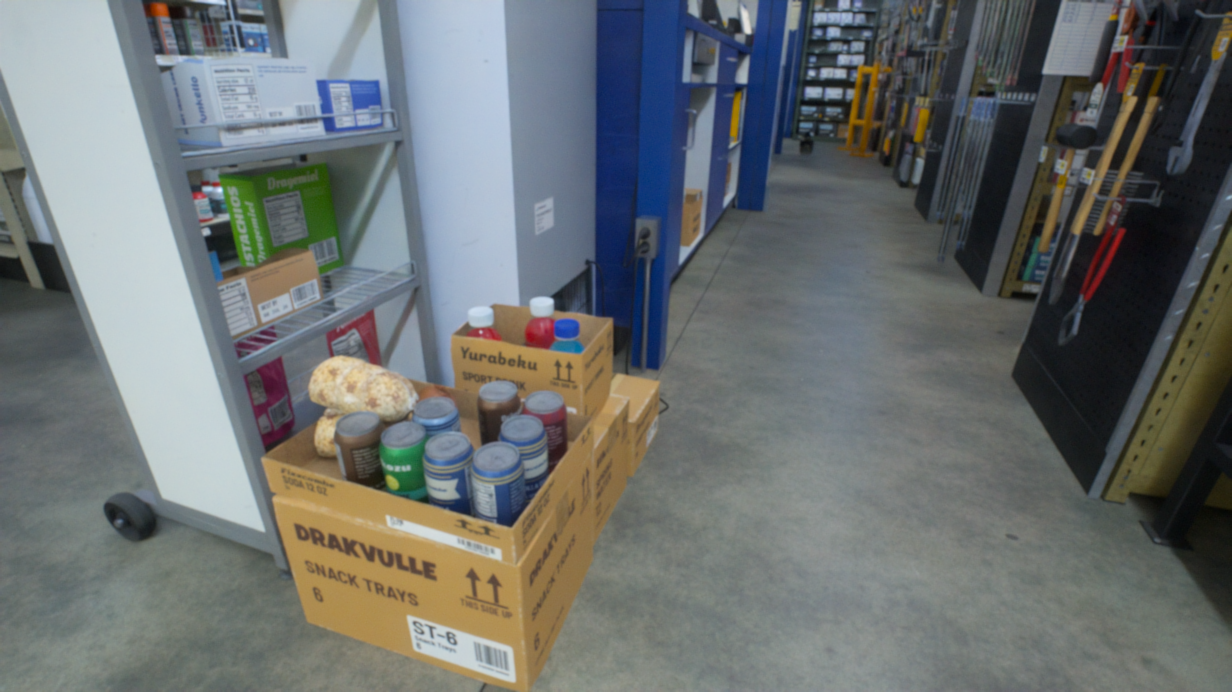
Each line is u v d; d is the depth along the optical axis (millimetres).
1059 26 2005
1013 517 1179
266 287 953
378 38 1063
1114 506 1213
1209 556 1079
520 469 704
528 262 1276
